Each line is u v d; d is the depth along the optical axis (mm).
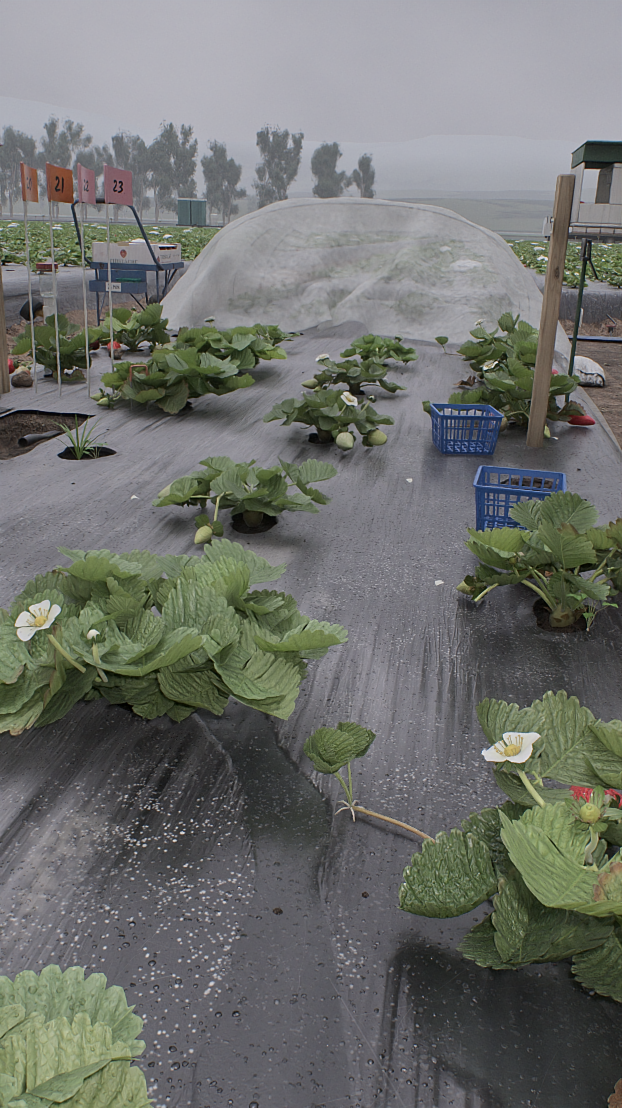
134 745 631
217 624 638
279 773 603
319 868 513
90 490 1214
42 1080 327
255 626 659
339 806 569
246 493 1047
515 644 811
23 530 1051
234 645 621
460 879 475
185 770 604
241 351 2163
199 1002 423
